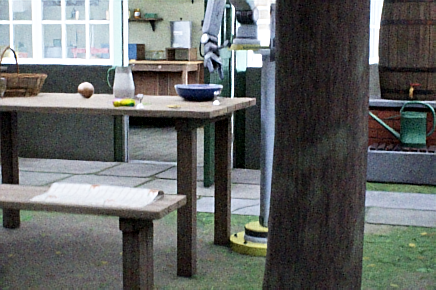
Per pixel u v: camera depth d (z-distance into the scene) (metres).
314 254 2.006
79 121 6.914
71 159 6.980
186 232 3.490
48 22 6.942
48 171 6.337
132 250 2.913
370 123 6.213
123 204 2.867
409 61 6.098
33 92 4.103
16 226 4.426
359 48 1.981
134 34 9.816
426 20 6.043
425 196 5.365
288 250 2.029
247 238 3.982
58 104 3.616
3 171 4.375
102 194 3.014
